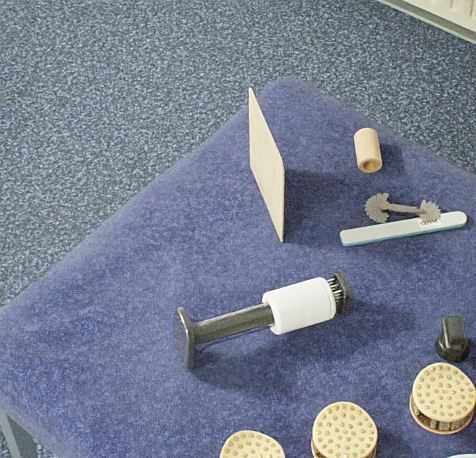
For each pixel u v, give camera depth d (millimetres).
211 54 2778
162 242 1585
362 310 1508
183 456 1373
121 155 2572
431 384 1391
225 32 2828
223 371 1453
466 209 1614
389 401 1421
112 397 1429
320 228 1595
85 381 1446
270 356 1466
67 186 2516
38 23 2860
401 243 1574
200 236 1593
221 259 1567
